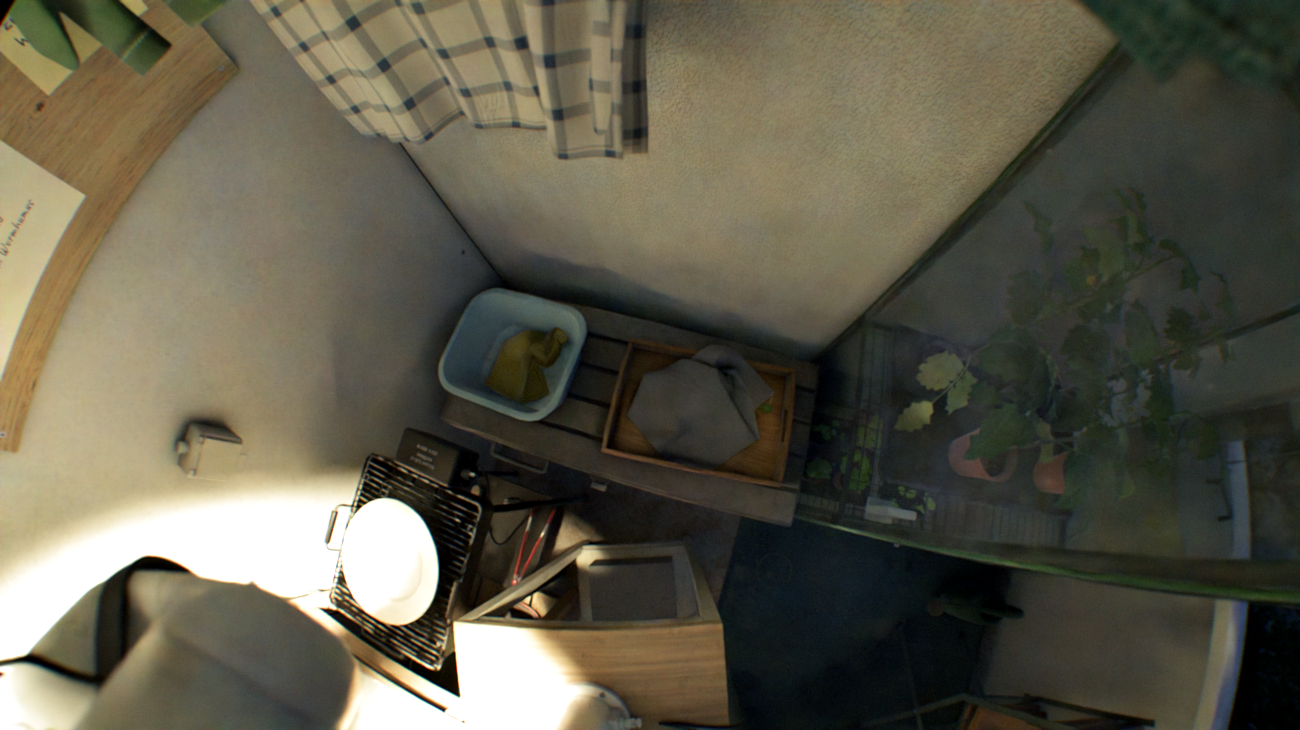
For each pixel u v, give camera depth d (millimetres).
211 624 53
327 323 511
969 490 587
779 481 749
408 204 615
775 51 294
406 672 452
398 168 555
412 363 770
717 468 795
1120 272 212
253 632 61
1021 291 339
